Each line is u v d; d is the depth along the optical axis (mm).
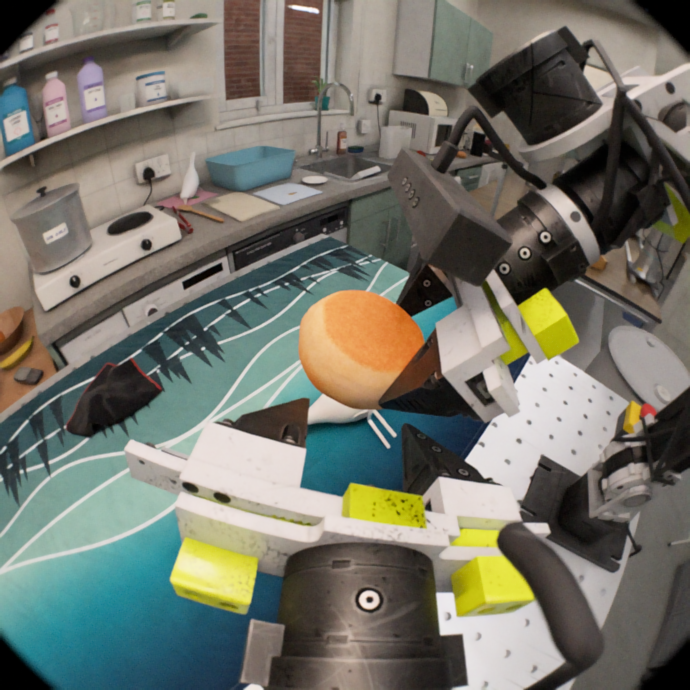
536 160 145
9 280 817
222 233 936
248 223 988
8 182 645
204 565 97
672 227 133
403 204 162
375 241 1627
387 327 230
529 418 531
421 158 181
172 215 1059
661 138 91
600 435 500
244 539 99
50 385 516
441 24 1406
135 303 823
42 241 582
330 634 69
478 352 131
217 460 113
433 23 1378
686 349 1750
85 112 668
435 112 1864
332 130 1732
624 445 296
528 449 486
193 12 775
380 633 69
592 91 106
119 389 484
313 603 80
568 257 148
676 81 66
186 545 101
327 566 90
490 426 519
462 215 110
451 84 2030
